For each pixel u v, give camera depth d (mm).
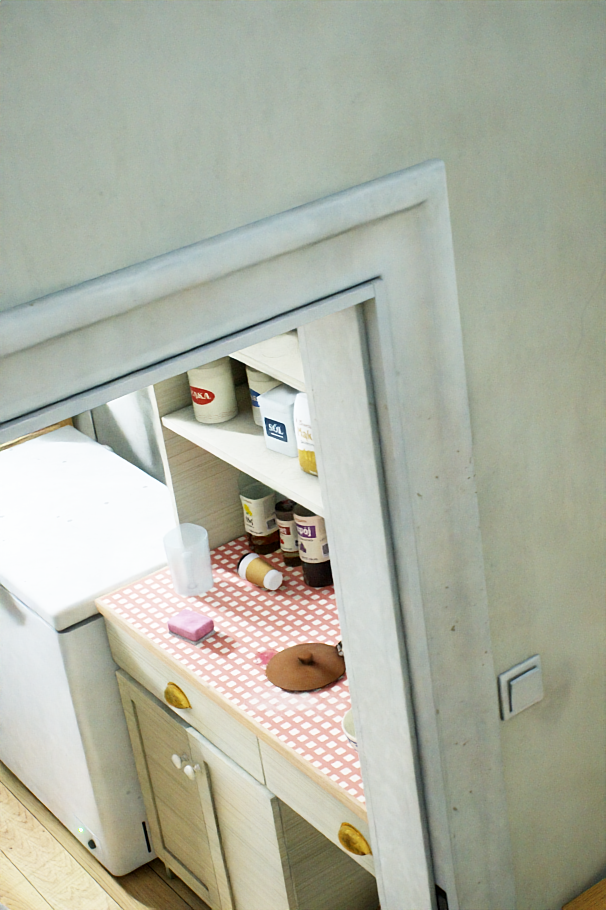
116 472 4510
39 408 1914
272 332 2060
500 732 2585
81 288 1901
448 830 2535
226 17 1925
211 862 3940
